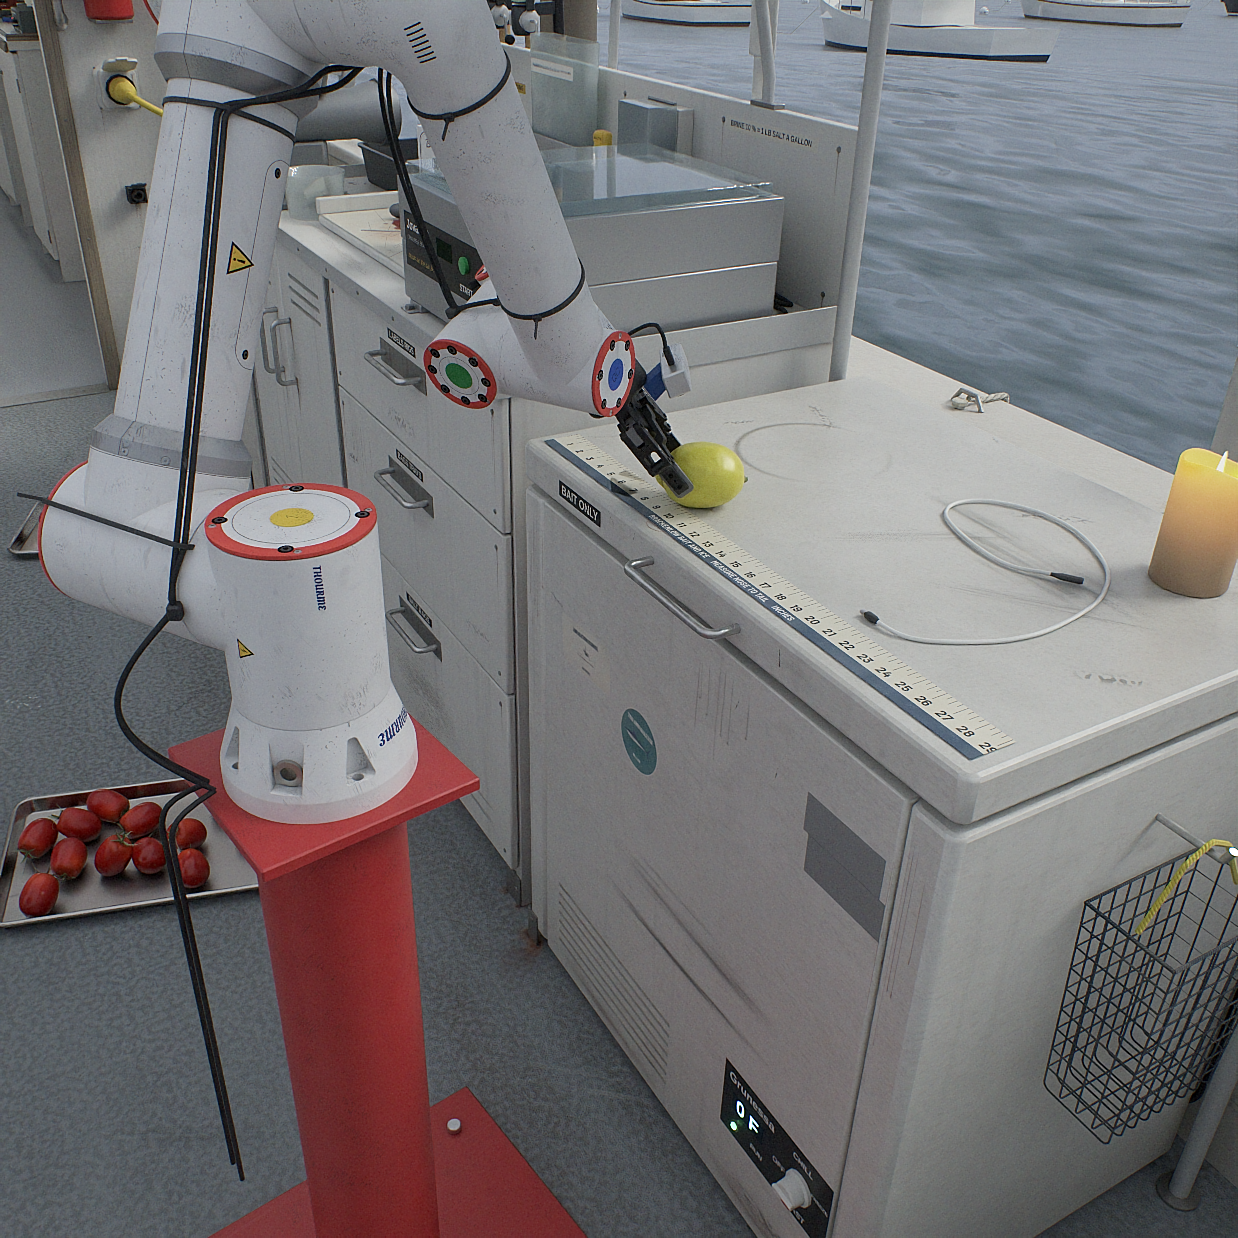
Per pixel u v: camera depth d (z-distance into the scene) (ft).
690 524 4.356
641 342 5.314
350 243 6.900
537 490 5.061
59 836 6.972
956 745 3.251
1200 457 3.973
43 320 15.115
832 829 3.717
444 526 6.059
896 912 3.538
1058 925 3.747
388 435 6.471
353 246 6.844
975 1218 4.492
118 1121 5.384
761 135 5.996
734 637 3.945
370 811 2.991
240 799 2.976
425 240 3.832
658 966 5.086
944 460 4.926
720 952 4.565
